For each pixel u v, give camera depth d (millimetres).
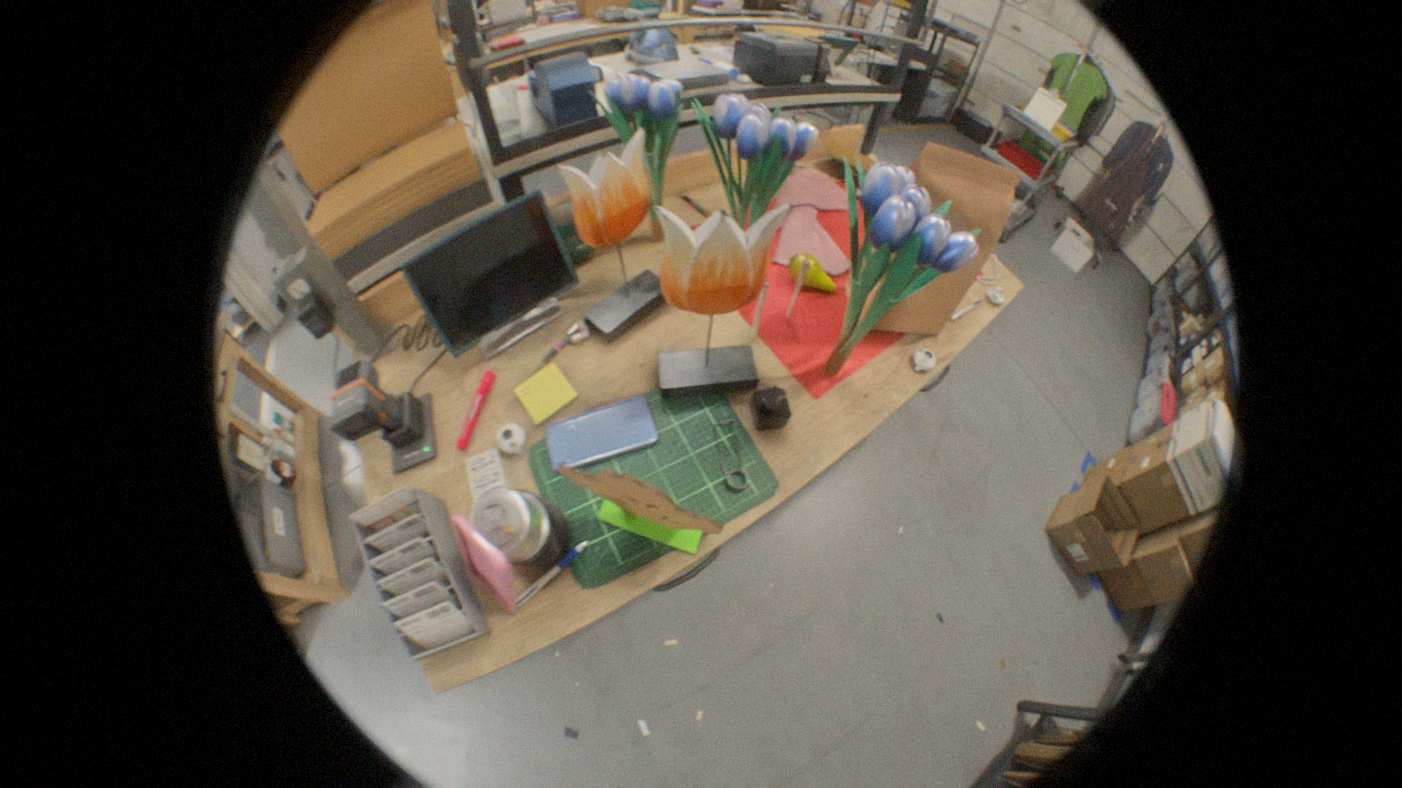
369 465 437
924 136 3233
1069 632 975
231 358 605
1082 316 2030
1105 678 804
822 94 1079
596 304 595
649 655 967
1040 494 1324
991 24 2686
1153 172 1525
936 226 321
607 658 946
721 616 1055
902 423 1465
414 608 320
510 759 685
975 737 787
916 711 876
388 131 475
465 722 723
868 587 1125
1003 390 1602
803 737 842
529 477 473
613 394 551
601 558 428
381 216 485
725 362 555
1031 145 3297
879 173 320
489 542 318
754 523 1225
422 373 529
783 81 1056
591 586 408
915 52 2771
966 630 1031
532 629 370
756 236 345
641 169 431
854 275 452
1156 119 1658
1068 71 1644
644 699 887
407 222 529
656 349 598
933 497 1306
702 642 1006
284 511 750
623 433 507
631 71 1032
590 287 655
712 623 1041
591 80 715
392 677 730
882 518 1257
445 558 358
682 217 777
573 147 790
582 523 448
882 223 321
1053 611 1038
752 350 570
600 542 438
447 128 573
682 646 993
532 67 2698
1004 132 3514
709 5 3246
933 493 1315
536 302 587
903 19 2758
